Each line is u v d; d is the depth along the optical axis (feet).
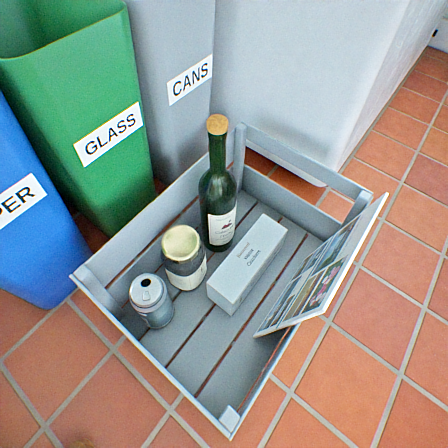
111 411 1.607
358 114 1.809
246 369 1.717
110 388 1.669
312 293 1.269
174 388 1.678
